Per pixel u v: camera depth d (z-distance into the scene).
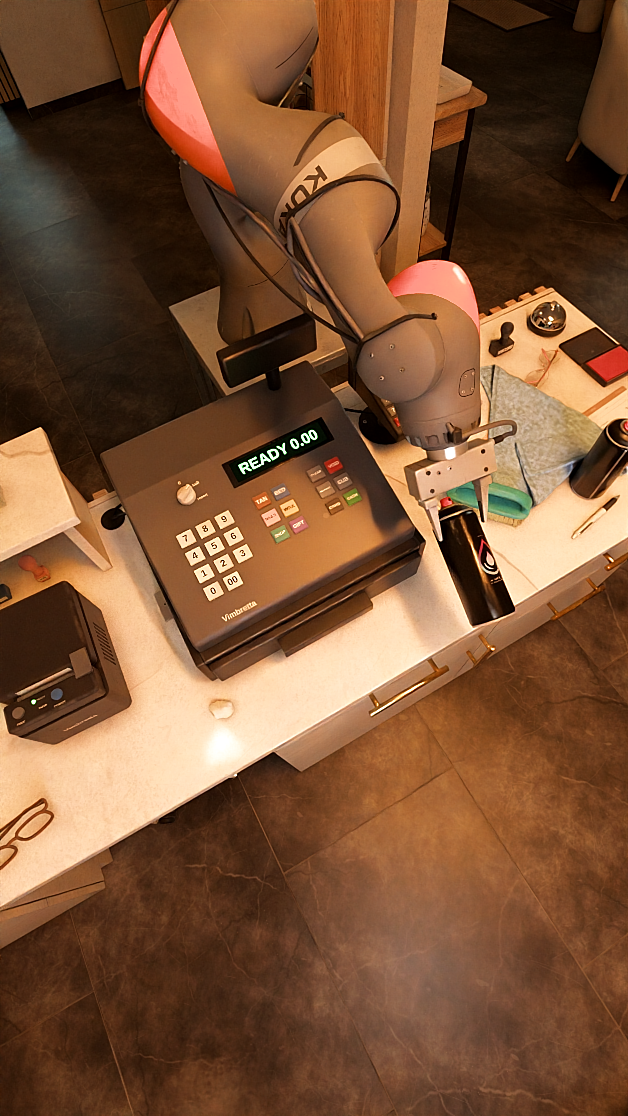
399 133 1.835
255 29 0.520
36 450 0.832
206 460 0.803
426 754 1.614
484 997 1.335
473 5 4.118
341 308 0.539
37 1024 1.361
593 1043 1.277
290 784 1.598
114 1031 1.346
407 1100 1.251
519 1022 1.306
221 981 1.384
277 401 0.848
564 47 3.702
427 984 1.355
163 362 2.446
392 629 0.872
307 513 0.798
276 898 1.465
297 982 1.374
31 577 0.956
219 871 1.503
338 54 1.588
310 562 0.782
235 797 1.591
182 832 1.555
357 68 1.647
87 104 3.708
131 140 3.418
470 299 0.564
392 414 0.941
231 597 0.762
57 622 0.767
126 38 3.512
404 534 0.808
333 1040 1.314
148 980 1.393
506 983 1.345
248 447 0.813
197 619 0.751
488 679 1.705
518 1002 1.325
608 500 0.957
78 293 2.718
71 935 1.450
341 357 1.246
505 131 3.200
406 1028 1.316
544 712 1.648
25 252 2.917
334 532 0.795
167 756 0.802
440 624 0.870
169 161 3.262
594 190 2.871
